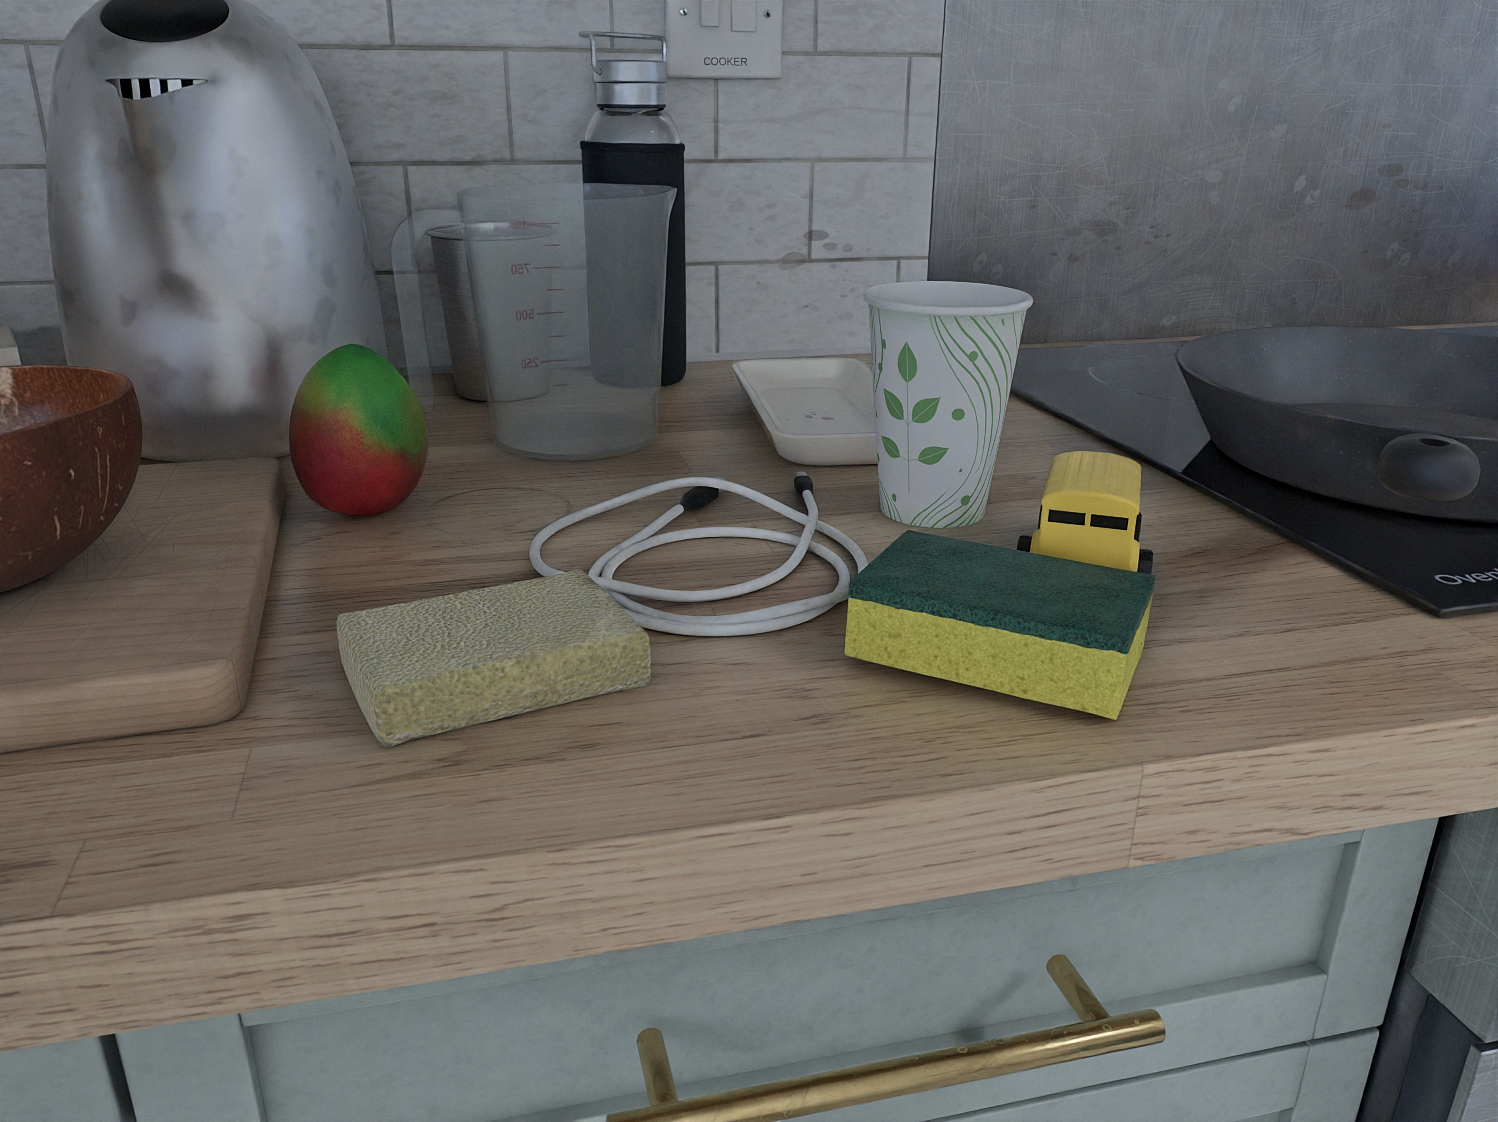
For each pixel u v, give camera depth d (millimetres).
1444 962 482
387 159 811
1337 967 491
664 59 793
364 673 381
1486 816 456
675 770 366
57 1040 311
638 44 823
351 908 318
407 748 377
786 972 428
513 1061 412
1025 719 397
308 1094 396
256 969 318
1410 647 450
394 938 325
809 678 423
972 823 361
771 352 929
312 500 601
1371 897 480
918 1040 456
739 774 364
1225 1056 495
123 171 578
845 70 864
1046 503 485
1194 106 941
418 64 794
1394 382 760
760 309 915
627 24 816
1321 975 492
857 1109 452
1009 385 554
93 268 601
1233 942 481
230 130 592
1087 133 928
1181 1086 495
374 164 810
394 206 823
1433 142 1007
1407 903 487
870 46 862
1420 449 382
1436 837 506
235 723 391
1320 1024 502
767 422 666
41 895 307
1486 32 981
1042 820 368
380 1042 395
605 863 333
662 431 727
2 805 346
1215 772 378
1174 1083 493
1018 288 962
